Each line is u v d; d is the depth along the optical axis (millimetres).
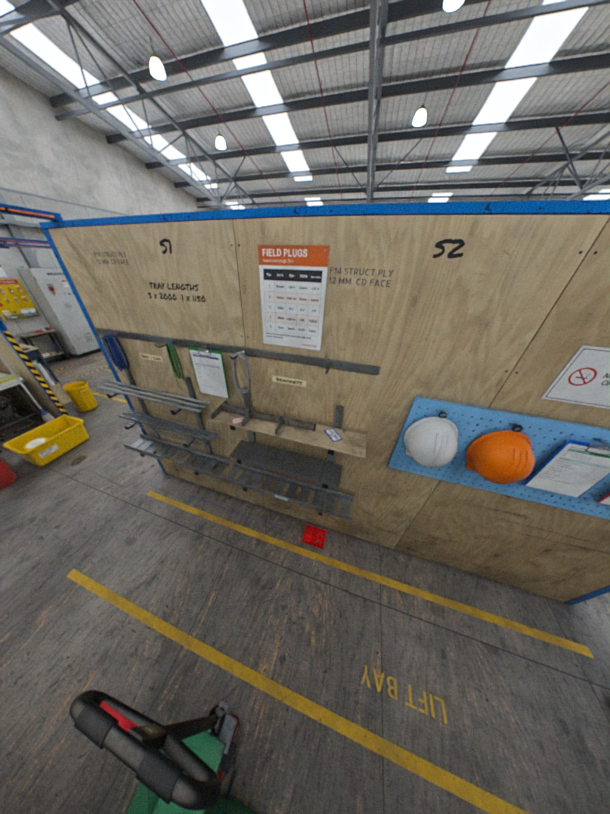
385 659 1217
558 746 983
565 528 1110
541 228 596
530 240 615
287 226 784
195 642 1252
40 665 1146
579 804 867
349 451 1052
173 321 1176
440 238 674
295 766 933
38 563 1550
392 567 1617
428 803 868
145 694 1084
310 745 979
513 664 1205
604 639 1292
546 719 1047
